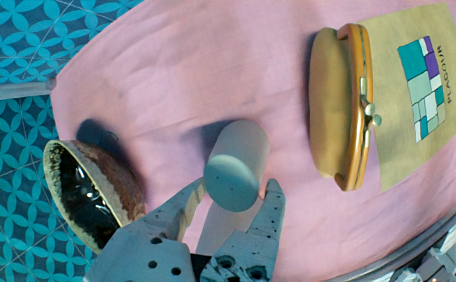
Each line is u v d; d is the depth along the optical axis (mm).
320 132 109
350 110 85
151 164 185
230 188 92
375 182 151
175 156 179
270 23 146
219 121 166
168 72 167
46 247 106
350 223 161
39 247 92
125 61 173
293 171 163
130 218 130
